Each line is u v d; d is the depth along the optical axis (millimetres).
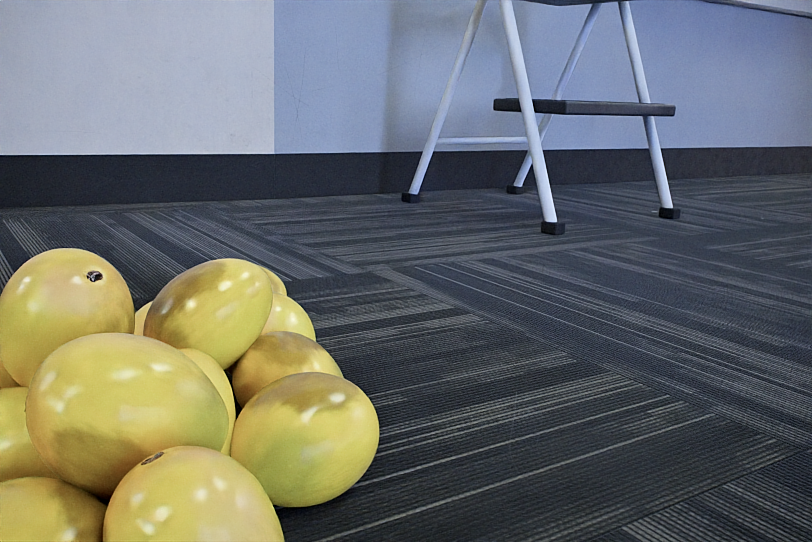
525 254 1187
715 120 2483
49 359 345
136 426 336
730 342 785
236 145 1622
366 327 792
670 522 444
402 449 524
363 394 466
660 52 2272
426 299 908
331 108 1717
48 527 309
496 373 674
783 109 2681
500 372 677
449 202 1728
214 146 1602
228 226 1336
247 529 305
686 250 1266
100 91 1482
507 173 2038
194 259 1073
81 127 1481
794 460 527
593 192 2009
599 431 563
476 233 1353
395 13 1755
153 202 1569
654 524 442
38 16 1407
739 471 509
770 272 1121
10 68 1406
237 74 1590
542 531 431
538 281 1016
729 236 1415
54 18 1419
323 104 1704
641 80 1620
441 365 689
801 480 499
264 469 417
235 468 321
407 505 453
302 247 1181
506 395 625
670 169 2405
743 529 439
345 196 1765
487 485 480
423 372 670
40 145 1456
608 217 1591
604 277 1052
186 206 1539
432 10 1808
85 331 419
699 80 2397
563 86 1762
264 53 1606
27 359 421
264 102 1628
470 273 1048
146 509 295
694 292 987
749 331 825
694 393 643
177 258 1076
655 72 2278
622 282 1027
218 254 1111
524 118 1386
